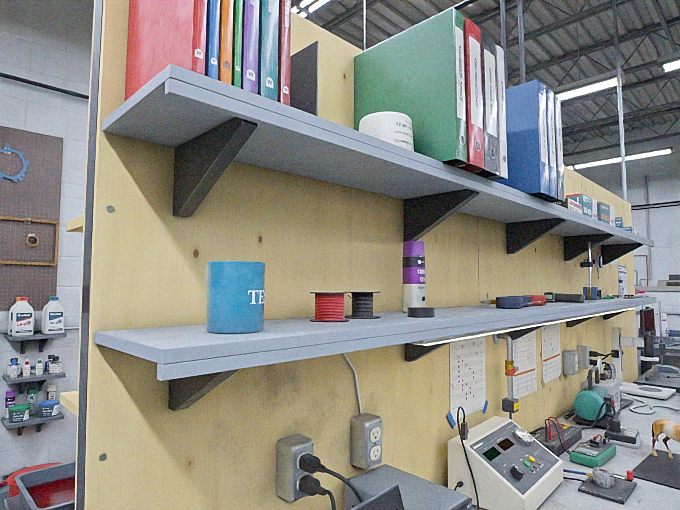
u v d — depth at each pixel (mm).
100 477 599
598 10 3481
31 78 2833
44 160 2852
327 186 935
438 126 840
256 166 808
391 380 1057
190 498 688
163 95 503
